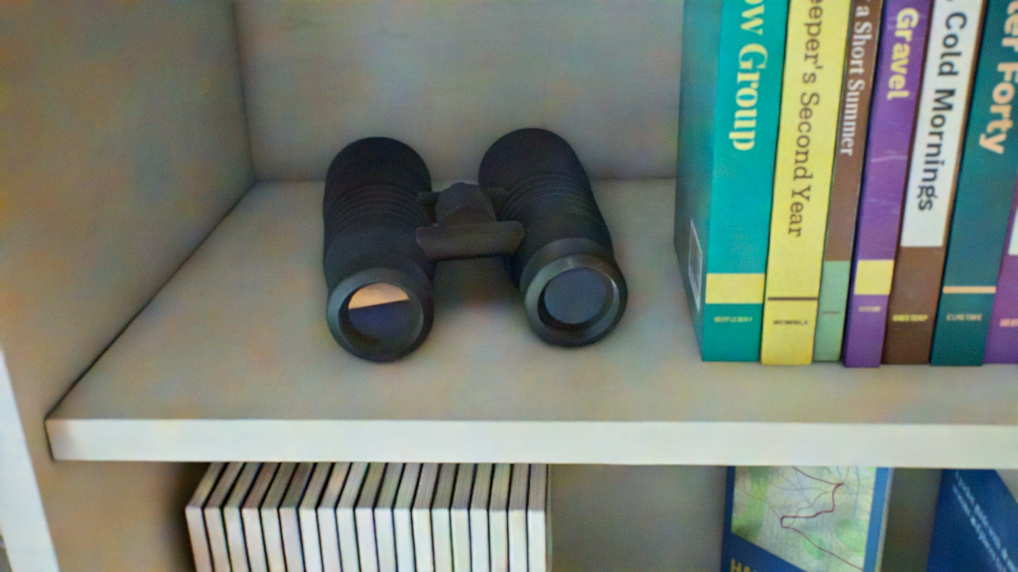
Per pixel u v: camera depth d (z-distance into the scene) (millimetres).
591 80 598
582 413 374
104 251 431
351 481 490
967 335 394
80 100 411
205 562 487
